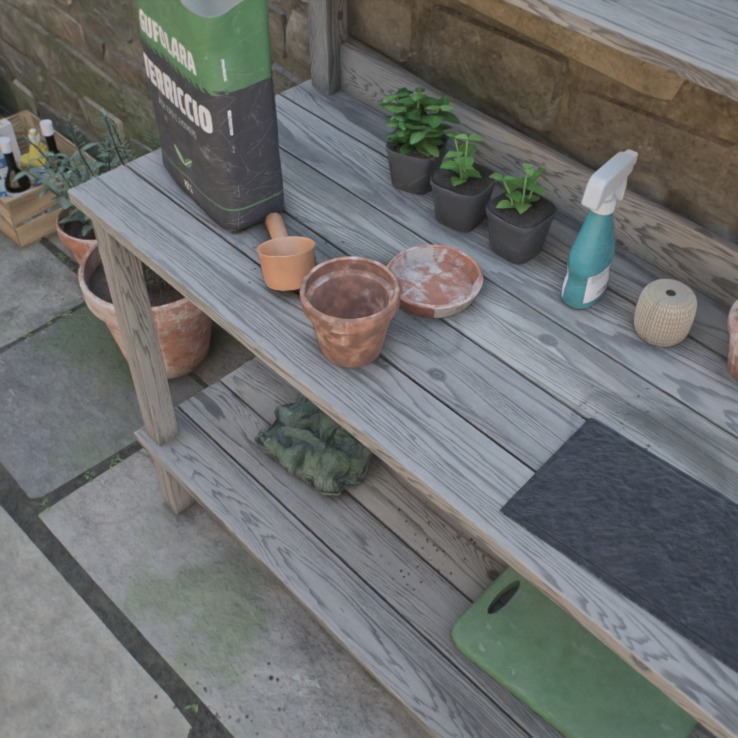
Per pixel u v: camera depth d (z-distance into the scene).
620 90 1.364
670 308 1.247
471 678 1.611
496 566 1.763
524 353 1.289
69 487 2.190
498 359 1.287
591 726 1.524
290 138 1.658
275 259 1.321
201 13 1.461
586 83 1.403
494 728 1.551
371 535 1.811
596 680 1.578
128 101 2.555
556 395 1.235
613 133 1.399
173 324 2.228
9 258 2.763
